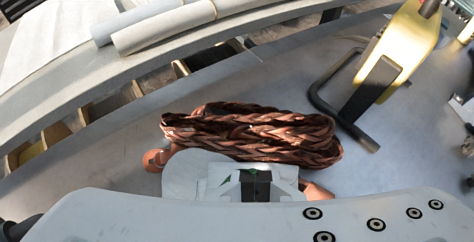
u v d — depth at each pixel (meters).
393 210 0.068
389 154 0.231
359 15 0.423
